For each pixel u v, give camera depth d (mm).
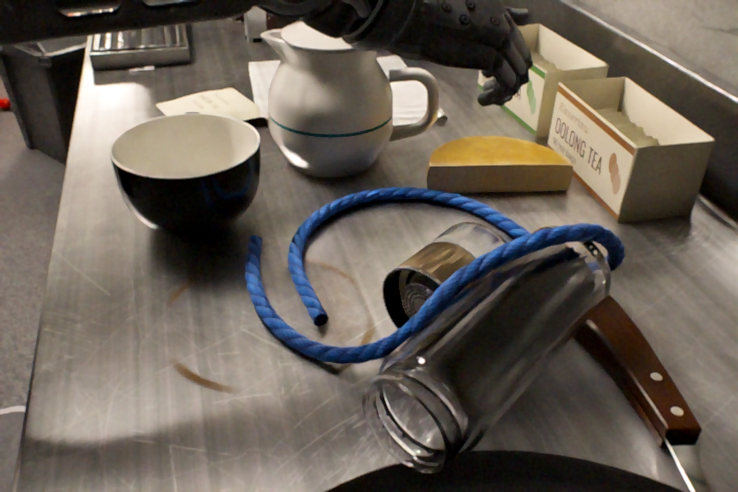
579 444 427
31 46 2301
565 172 671
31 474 400
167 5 425
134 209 565
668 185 624
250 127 608
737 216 638
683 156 610
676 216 648
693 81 670
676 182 624
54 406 442
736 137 627
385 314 523
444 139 770
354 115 647
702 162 618
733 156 633
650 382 443
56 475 400
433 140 767
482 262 426
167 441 422
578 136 686
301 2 434
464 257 474
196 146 642
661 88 716
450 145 693
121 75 903
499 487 393
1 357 1761
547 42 859
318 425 435
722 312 534
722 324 523
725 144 641
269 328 508
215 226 575
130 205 565
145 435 425
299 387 460
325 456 415
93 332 500
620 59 776
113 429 428
